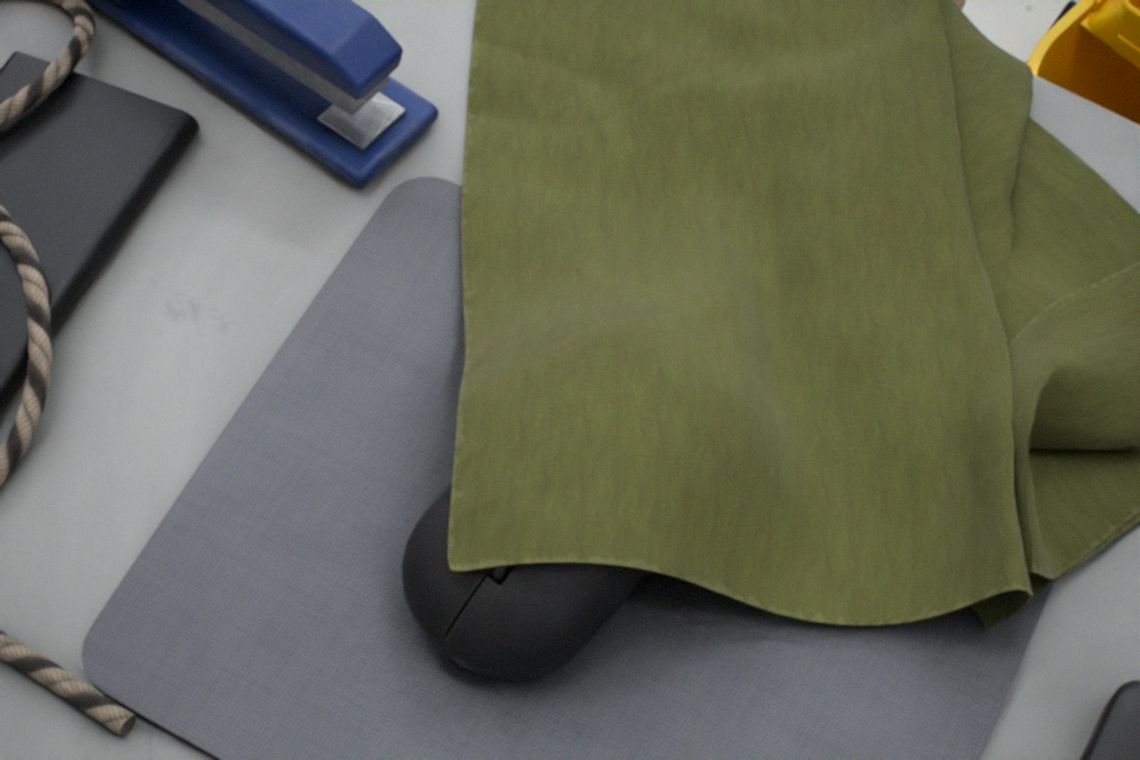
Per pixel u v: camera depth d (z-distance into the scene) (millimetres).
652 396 451
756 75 549
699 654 455
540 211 525
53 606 470
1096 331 483
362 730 447
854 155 523
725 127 537
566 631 437
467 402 458
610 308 482
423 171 540
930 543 458
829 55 553
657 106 541
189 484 483
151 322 515
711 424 451
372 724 447
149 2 569
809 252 506
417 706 450
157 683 454
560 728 446
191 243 529
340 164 532
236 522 477
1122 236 521
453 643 441
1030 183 531
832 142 530
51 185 529
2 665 461
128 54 569
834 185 517
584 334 467
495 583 437
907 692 448
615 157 538
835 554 463
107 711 447
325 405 495
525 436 446
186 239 530
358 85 504
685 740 443
